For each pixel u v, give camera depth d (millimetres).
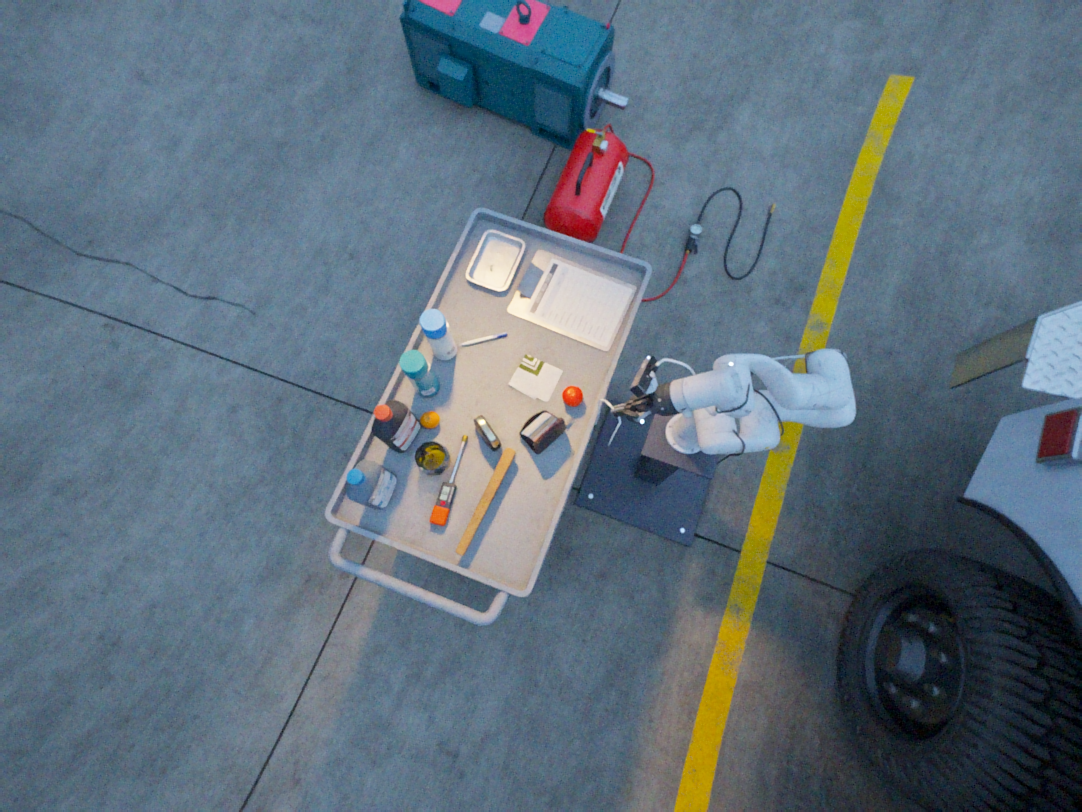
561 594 2178
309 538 2241
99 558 2228
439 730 2052
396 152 2752
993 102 2781
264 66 2882
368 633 2143
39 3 2900
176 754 2049
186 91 2832
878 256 2584
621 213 2656
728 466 2317
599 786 2003
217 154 2743
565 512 2265
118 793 2032
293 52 2908
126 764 2050
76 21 2892
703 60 2897
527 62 2429
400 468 1508
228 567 2212
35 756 2071
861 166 2716
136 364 2448
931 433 2354
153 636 2149
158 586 2196
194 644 2138
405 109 2822
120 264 2578
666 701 2075
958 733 1539
